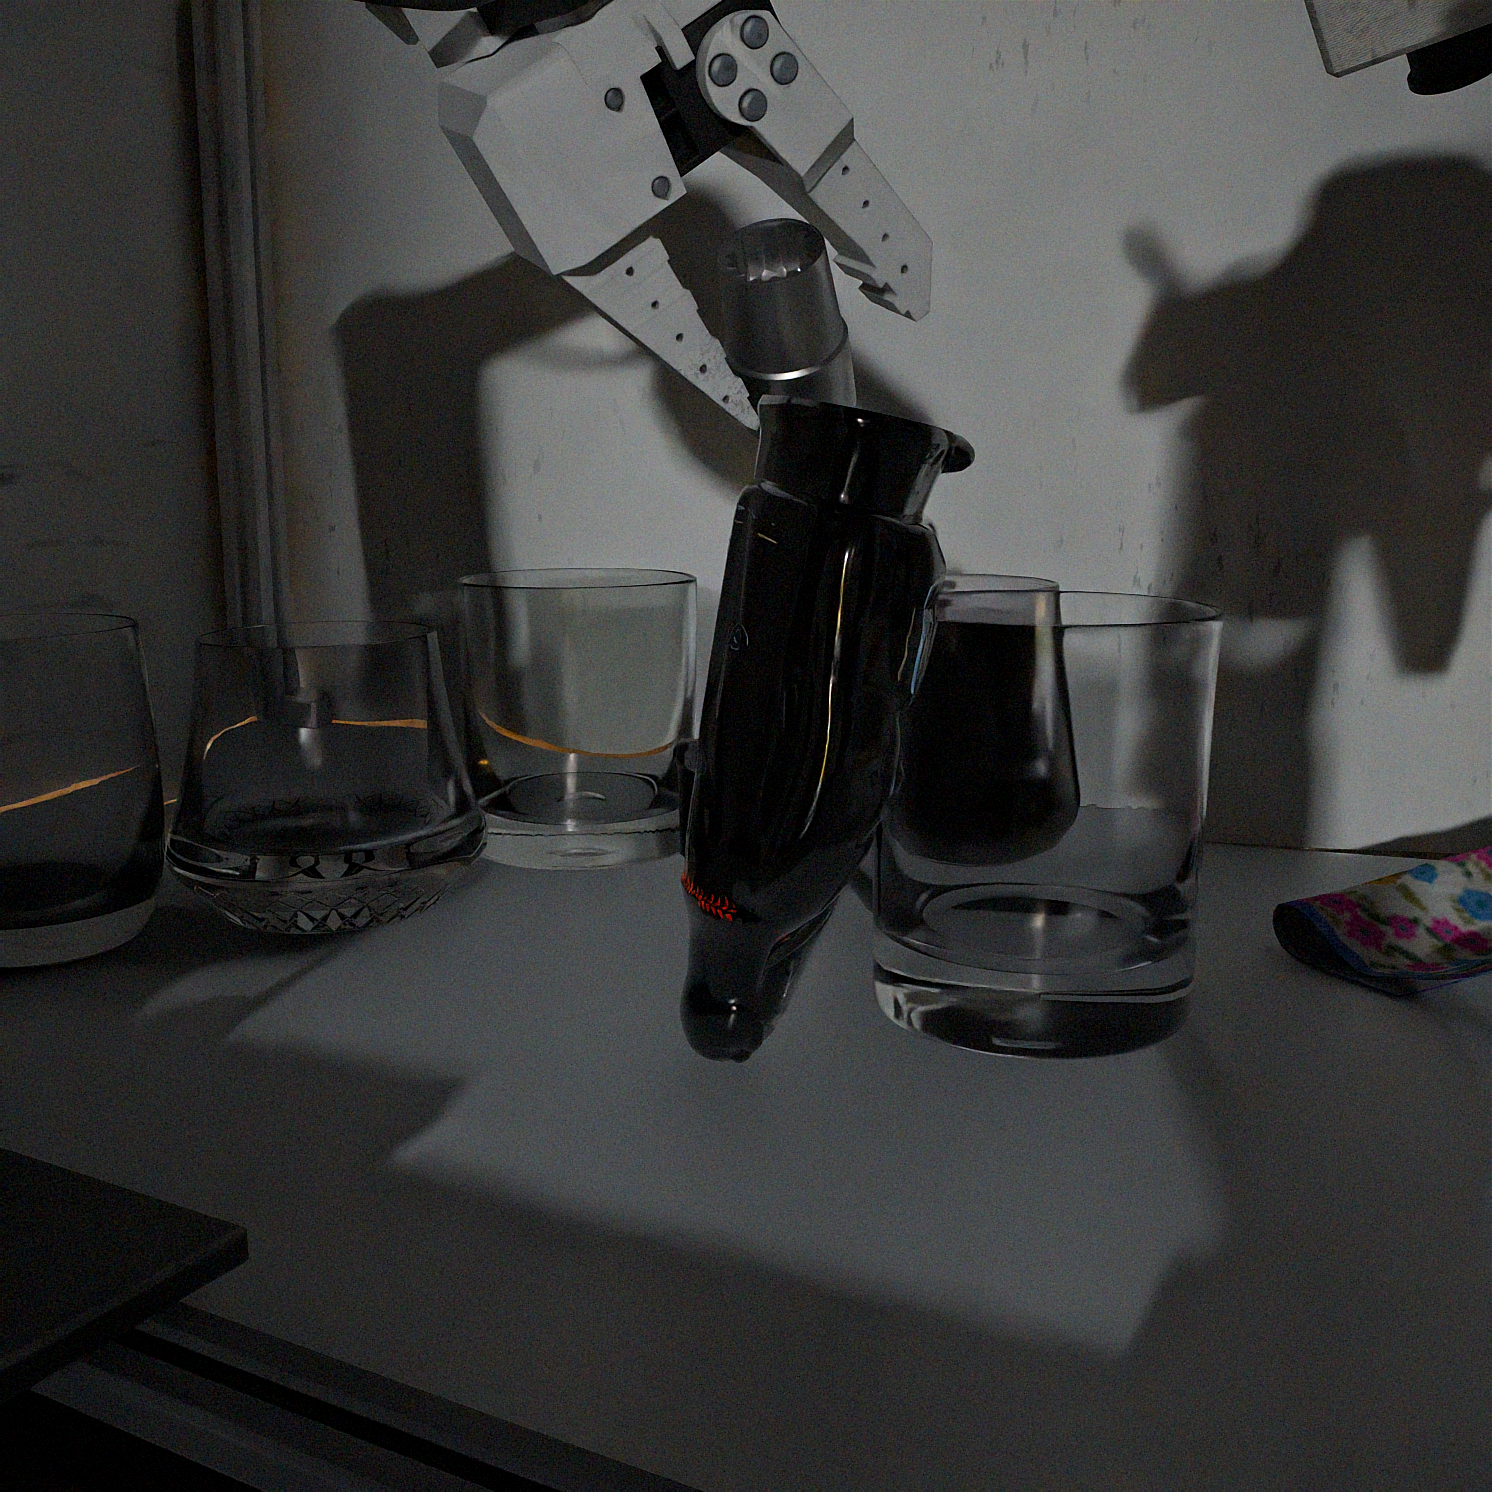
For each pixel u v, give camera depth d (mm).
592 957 451
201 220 654
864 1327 261
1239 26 526
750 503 341
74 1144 330
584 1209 302
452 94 332
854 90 578
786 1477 223
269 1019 403
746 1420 236
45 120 571
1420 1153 323
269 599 671
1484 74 270
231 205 639
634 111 326
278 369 676
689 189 603
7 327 561
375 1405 206
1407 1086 357
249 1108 349
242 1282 276
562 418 636
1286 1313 264
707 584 630
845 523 322
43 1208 246
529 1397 242
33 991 424
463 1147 329
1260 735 565
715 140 340
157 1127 339
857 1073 367
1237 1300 268
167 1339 223
